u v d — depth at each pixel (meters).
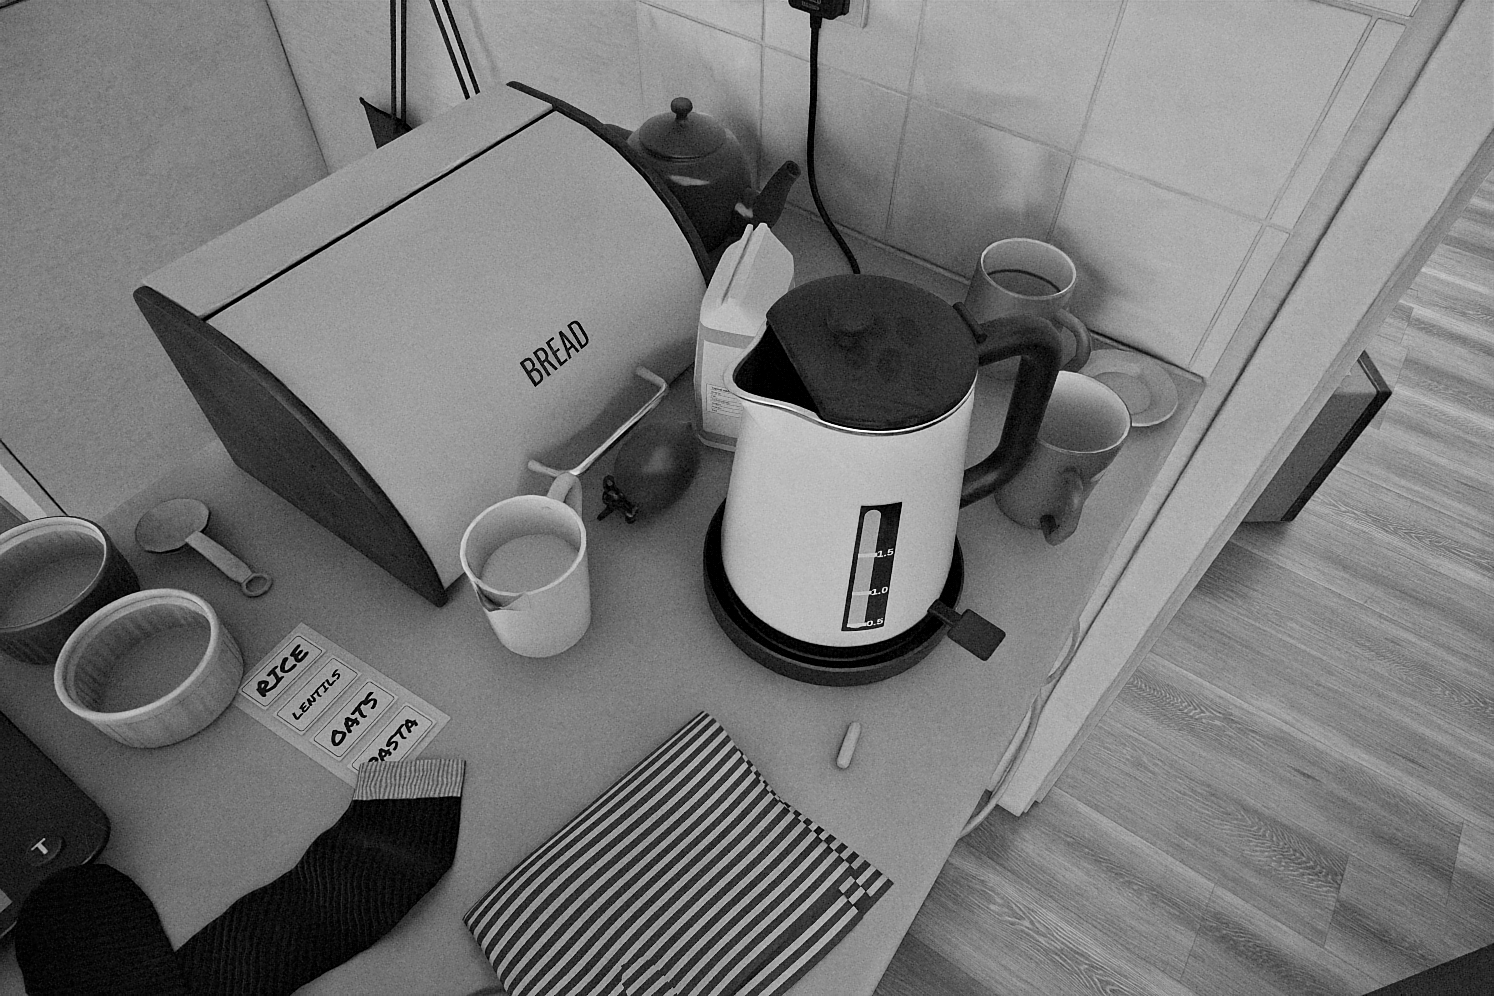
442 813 0.546
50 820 0.523
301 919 0.507
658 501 0.663
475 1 1.033
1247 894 1.416
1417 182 0.612
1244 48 0.625
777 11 0.812
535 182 0.685
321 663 0.608
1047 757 1.317
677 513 0.695
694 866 0.530
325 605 0.636
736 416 0.700
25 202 1.135
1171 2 0.633
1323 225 0.675
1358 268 0.666
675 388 0.778
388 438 0.581
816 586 0.552
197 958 0.494
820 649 0.595
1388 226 0.638
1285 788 1.523
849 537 0.518
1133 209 0.741
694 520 0.692
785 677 0.612
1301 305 0.707
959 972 1.336
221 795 0.553
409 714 0.586
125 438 1.386
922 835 0.550
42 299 1.202
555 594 0.559
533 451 0.660
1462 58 0.558
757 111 0.894
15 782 0.536
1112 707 1.606
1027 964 1.345
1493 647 1.704
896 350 0.485
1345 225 0.653
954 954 1.351
